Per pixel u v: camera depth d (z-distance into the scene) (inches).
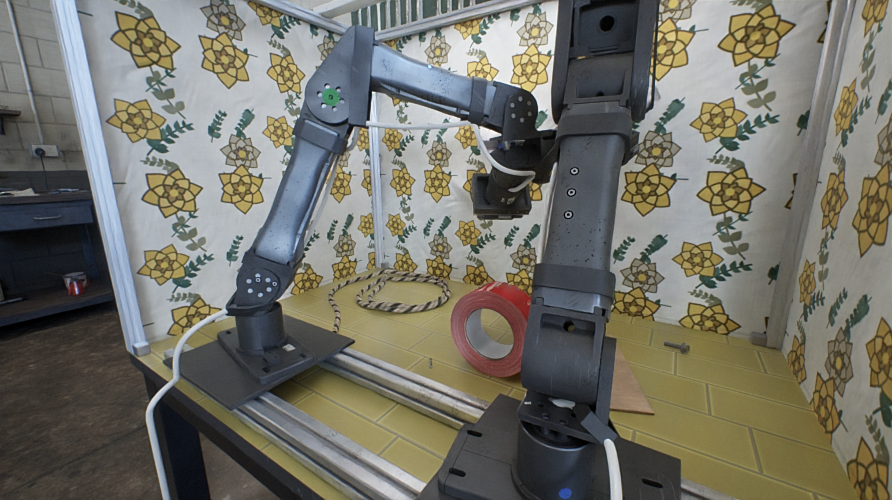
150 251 23.86
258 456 15.50
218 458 52.67
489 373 20.61
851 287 15.48
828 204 18.93
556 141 13.26
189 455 25.25
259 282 18.59
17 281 103.75
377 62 17.77
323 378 20.42
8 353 82.33
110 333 91.95
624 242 27.84
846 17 19.14
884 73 15.06
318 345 21.29
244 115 27.96
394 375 19.00
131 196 22.72
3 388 69.40
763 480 13.76
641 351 23.23
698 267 25.52
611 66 12.82
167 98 23.73
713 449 15.26
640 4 12.32
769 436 15.97
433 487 11.91
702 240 25.09
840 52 19.49
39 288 107.52
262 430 15.89
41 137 103.94
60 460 52.41
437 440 15.81
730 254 24.38
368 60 17.10
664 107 24.85
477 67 31.69
